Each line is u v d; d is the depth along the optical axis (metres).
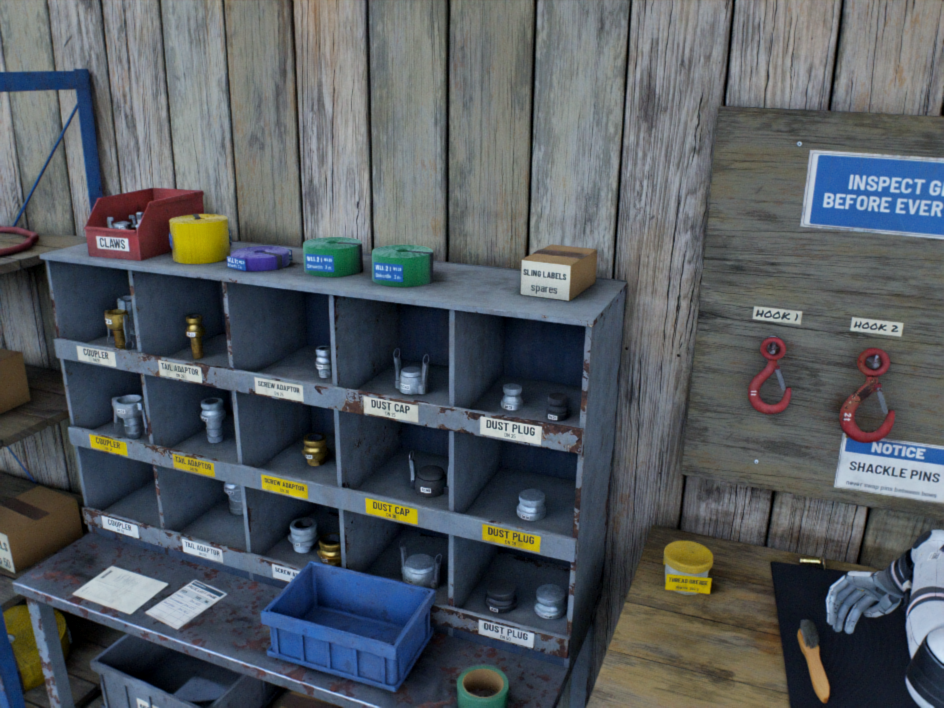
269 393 1.689
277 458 1.905
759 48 1.447
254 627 1.735
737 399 1.621
